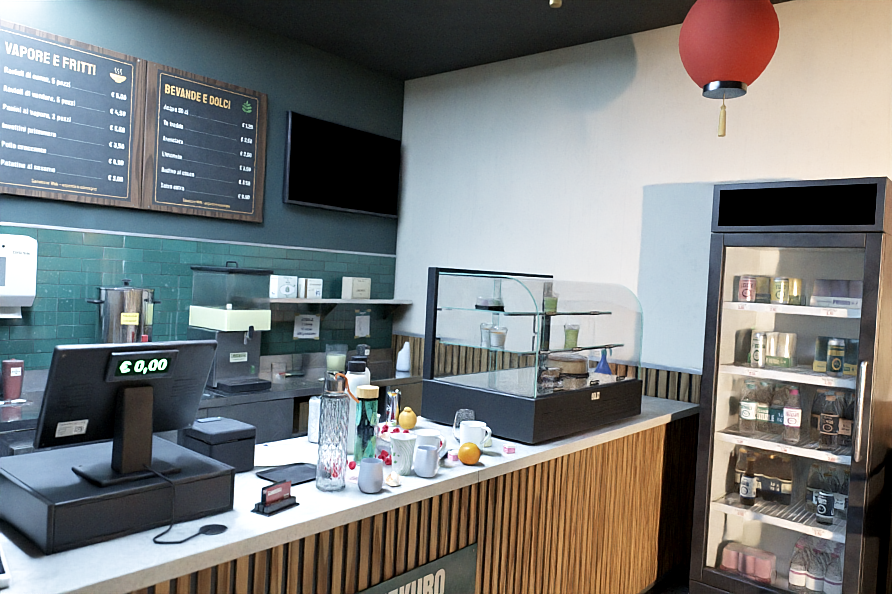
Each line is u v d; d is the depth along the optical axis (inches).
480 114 175.89
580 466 104.20
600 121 153.45
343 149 173.92
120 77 132.80
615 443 112.51
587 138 155.53
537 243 163.92
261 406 134.98
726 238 110.83
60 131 125.22
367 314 187.49
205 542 55.91
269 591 61.64
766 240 106.84
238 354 139.18
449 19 146.09
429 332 106.69
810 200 102.76
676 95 142.08
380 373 170.16
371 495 70.00
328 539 66.39
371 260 187.67
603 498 110.28
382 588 72.06
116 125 132.74
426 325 107.12
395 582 73.53
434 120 186.29
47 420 55.78
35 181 122.57
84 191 128.97
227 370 137.49
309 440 89.98
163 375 60.88
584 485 105.73
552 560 99.14
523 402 94.98
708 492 112.56
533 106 165.27
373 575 71.40
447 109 183.28
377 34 157.54
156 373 60.26
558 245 160.10
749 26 86.31
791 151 127.50
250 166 155.80
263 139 158.02
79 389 56.41
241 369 139.94
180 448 69.51
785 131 128.23
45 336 126.40
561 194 159.78
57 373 54.38
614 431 108.28
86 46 127.80
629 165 148.71
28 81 120.83
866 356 97.79
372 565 71.23
